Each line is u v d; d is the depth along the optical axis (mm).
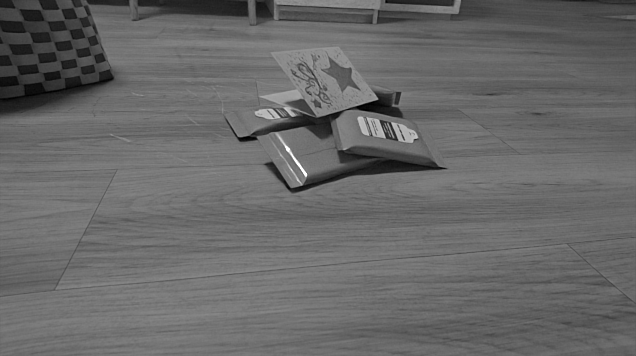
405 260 345
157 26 1230
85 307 278
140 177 437
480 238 381
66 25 624
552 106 769
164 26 1237
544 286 328
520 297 316
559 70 1058
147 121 574
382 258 345
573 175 513
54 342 252
